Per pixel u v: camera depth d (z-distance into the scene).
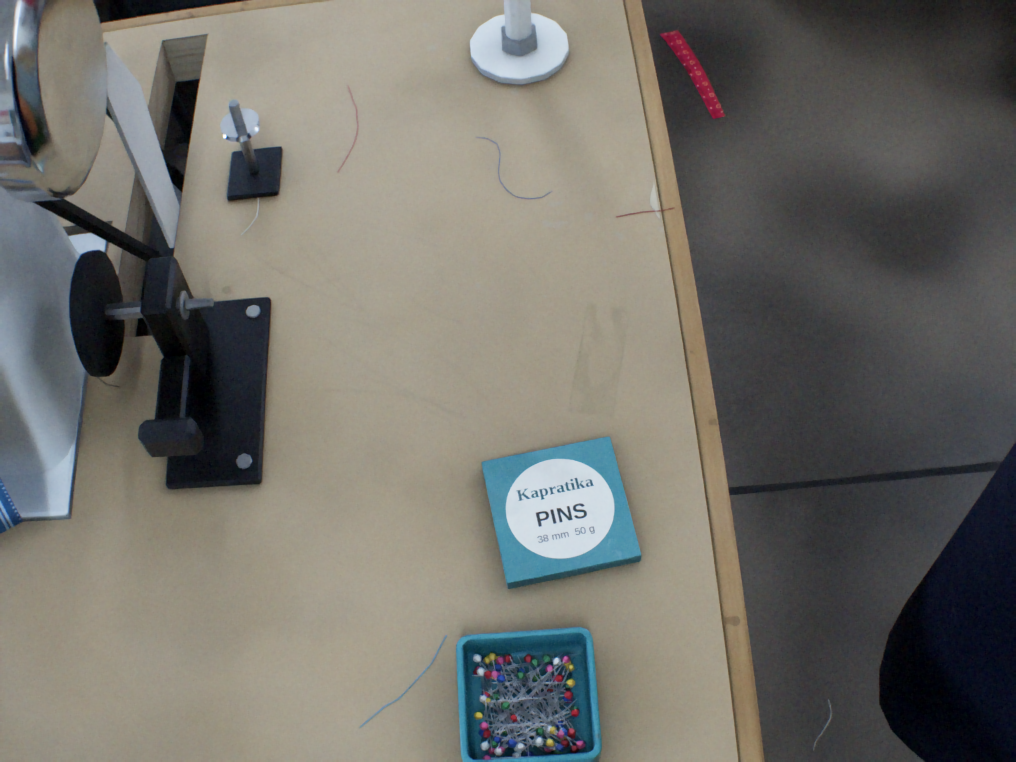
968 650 0.491
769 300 1.492
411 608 0.522
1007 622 0.452
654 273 0.606
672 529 0.536
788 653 1.263
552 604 0.520
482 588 0.525
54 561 0.537
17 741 0.492
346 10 0.716
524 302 0.600
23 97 0.374
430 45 0.696
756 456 1.384
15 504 0.553
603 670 0.504
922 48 1.722
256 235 0.628
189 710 0.500
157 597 0.527
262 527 0.543
